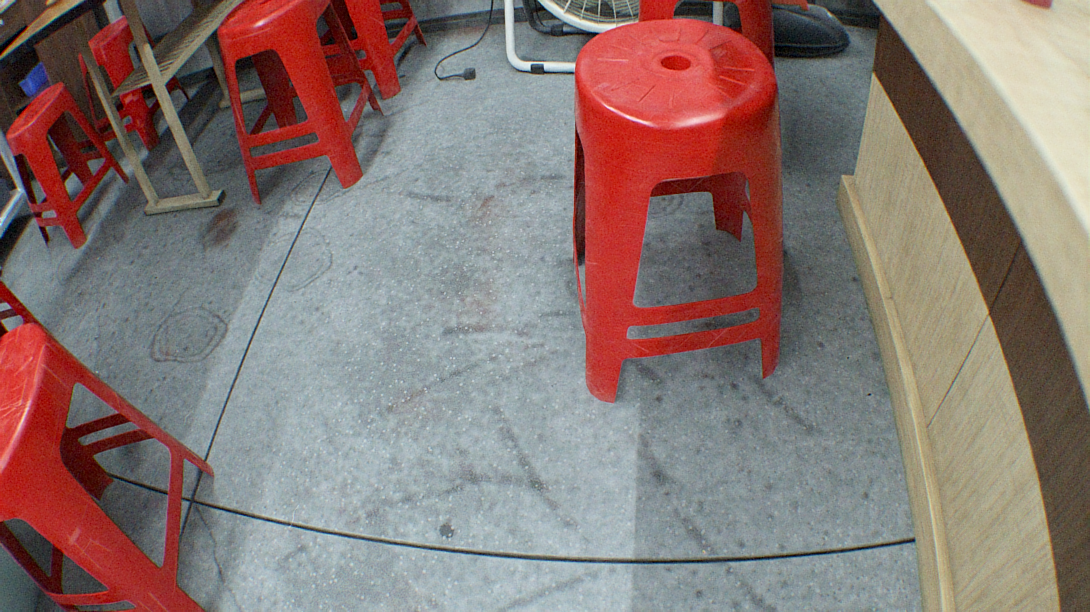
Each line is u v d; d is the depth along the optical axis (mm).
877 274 1012
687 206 1292
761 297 881
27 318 1218
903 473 834
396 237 1352
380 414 1057
